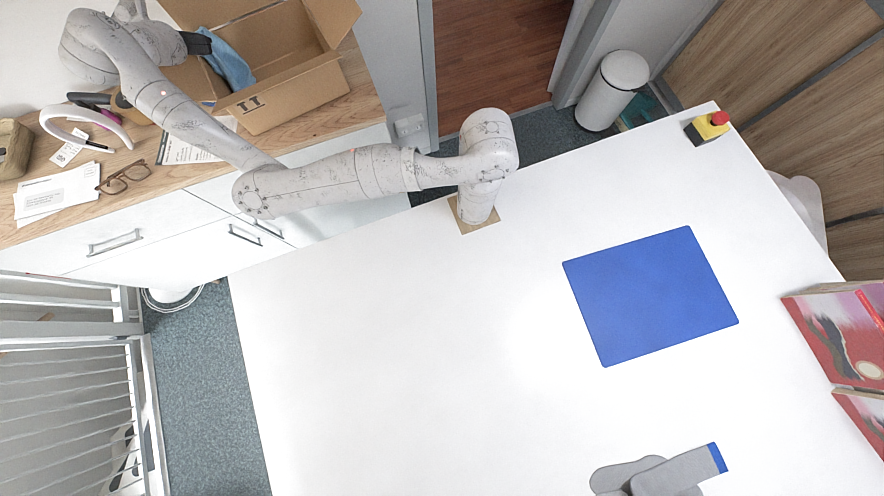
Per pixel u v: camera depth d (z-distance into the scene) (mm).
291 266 743
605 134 1719
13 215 730
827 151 1213
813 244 756
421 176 476
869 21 1013
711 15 1449
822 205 1288
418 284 730
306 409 658
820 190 1277
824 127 1196
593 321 704
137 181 754
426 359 685
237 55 761
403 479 623
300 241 1332
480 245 756
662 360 684
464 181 495
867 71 1039
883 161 1078
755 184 800
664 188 797
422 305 717
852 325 604
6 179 749
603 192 794
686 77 1673
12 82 737
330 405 660
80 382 1841
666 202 787
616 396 664
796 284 729
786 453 633
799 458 631
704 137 795
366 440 642
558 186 799
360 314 712
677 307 712
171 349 1454
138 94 442
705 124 787
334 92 795
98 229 798
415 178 475
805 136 1261
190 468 1321
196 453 1337
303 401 662
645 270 736
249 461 1329
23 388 1585
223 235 1056
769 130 1374
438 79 1875
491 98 1837
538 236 762
